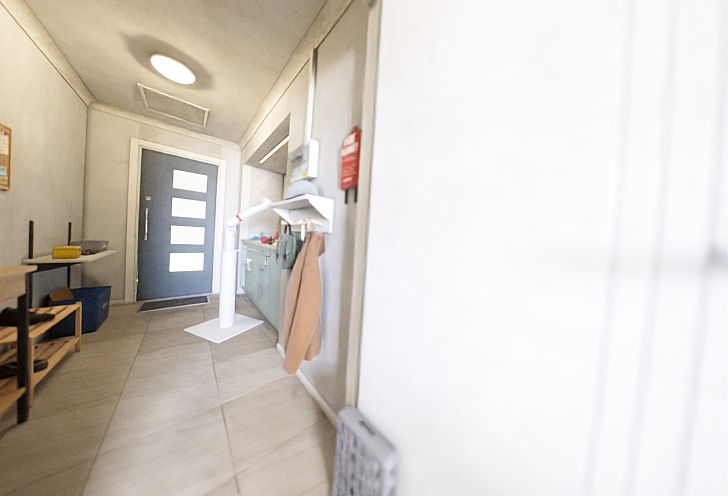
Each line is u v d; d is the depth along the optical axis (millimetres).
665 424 260
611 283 302
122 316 2106
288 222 1476
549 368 351
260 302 2285
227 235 2000
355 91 1011
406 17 618
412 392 563
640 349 278
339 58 1134
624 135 295
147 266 2569
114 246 2353
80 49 1504
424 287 547
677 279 258
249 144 2804
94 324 1760
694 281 248
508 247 405
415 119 584
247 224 3156
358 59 1001
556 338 346
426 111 557
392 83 655
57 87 1654
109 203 2306
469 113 470
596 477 303
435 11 542
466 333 461
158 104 2167
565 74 345
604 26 311
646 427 271
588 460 312
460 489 455
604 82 311
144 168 2497
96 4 1181
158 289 2652
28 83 1359
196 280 2926
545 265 361
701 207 246
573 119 337
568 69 343
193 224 2866
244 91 1910
